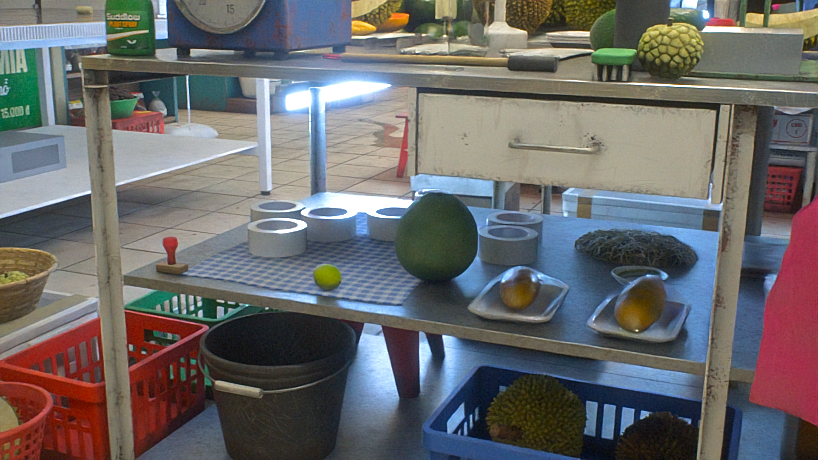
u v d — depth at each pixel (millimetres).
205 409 2069
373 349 2264
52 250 3281
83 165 3590
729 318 1250
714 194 1196
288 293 1547
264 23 1484
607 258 1759
